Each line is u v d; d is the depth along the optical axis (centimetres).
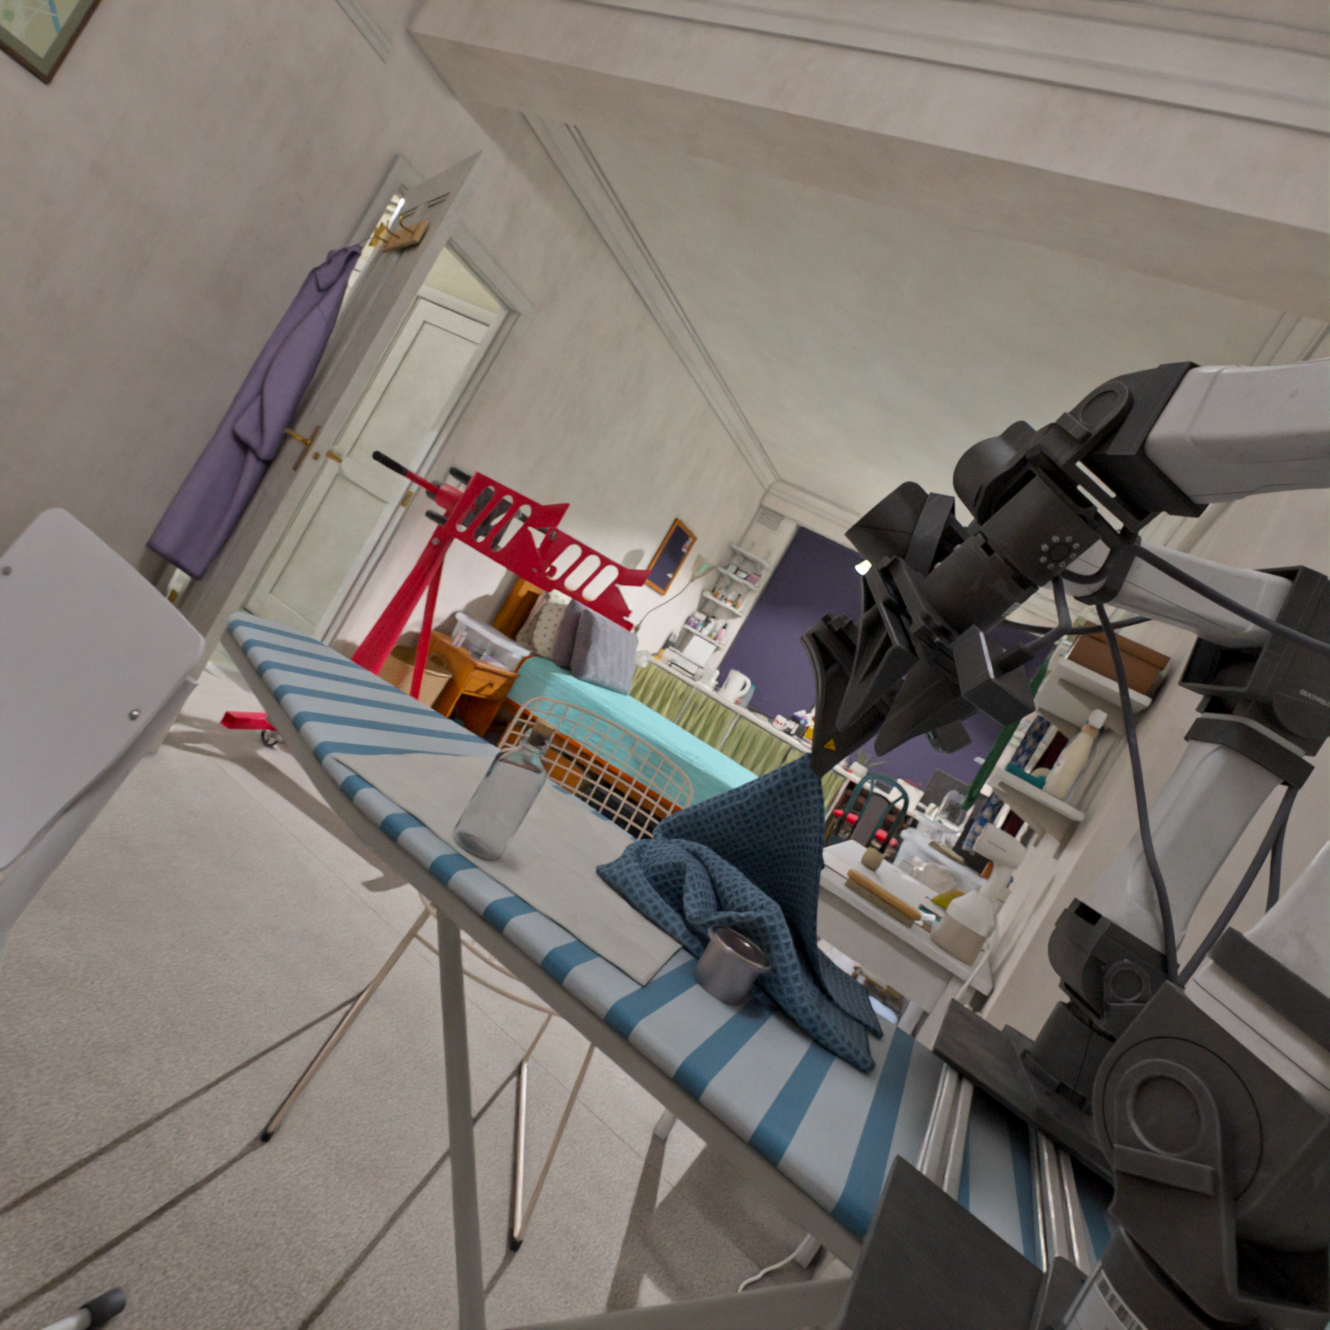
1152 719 162.9
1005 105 178.4
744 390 511.5
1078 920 64.7
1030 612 589.1
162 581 279.0
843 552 658.9
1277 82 155.7
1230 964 27.9
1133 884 61.9
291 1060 146.7
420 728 75.6
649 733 405.6
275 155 245.2
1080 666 173.4
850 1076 52.6
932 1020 169.0
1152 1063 27.9
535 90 251.2
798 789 65.6
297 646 79.3
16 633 101.5
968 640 48.3
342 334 265.6
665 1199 166.1
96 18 196.3
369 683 81.0
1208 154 160.5
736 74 207.0
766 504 681.7
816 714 65.3
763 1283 158.1
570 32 231.5
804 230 303.6
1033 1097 57.9
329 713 65.3
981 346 313.0
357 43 249.0
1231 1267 23.8
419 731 74.5
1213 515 257.7
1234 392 40.3
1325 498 152.8
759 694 661.3
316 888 207.1
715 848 70.1
